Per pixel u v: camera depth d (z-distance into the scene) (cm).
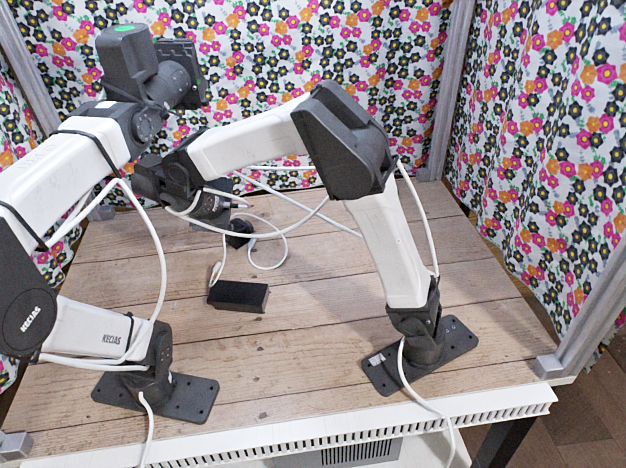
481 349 70.4
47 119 87.2
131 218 104.3
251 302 78.0
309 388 66.8
